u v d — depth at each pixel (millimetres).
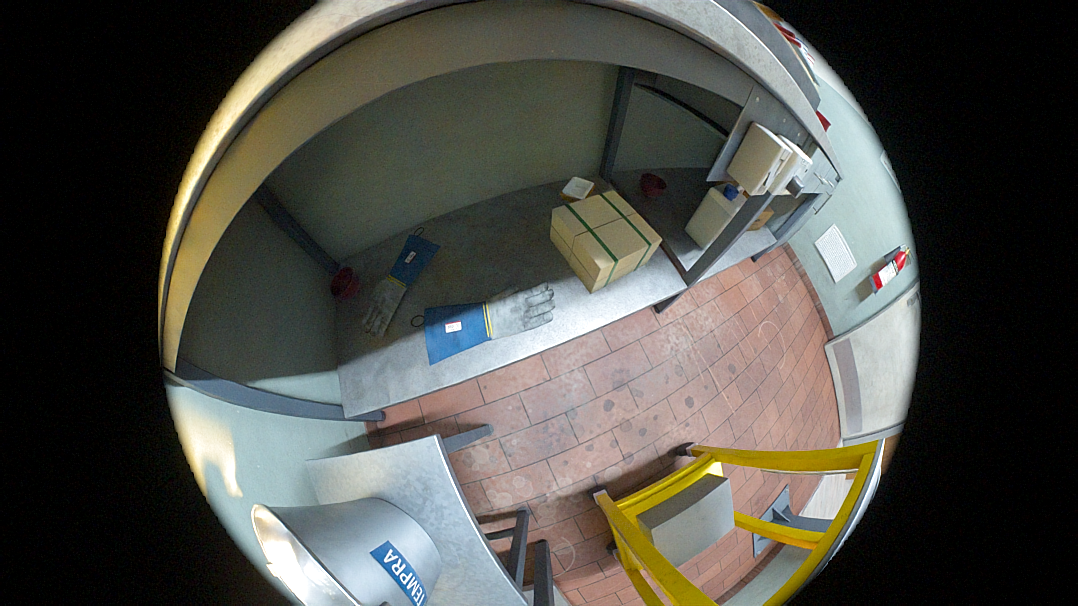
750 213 353
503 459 683
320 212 516
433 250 703
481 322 603
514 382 788
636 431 714
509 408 753
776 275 995
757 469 583
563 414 745
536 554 466
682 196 853
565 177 891
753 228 787
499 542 548
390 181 591
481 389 777
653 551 221
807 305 914
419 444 302
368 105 335
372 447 607
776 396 712
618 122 619
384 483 268
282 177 316
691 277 635
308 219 501
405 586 102
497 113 542
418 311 631
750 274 985
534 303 623
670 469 647
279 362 349
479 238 732
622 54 69
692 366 799
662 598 352
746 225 379
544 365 812
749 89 77
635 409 745
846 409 479
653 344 838
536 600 244
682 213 805
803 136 121
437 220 773
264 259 336
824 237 682
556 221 626
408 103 396
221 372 132
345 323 614
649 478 640
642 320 877
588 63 435
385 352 580
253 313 280
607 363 813
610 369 804
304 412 345
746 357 802
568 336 604
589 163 855
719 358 807
